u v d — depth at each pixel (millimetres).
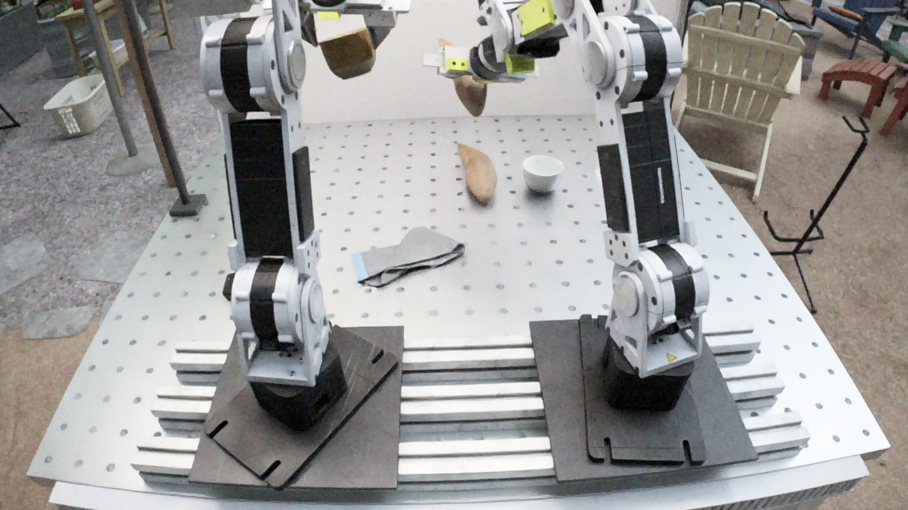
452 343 682
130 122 3515
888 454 1406
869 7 4540
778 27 2195
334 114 1279
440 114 1288
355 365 637
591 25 482
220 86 422
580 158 1125
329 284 835
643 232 513
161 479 558
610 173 515
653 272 493
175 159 948
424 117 1292
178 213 991
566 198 1007
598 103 516
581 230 928
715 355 678
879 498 1297
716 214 958
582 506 547
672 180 515
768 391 604
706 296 502
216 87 423
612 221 530
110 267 2241
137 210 2609
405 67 1212
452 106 1276
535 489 563
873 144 3061
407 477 544
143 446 559
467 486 559
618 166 501
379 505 556
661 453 530
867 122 3331
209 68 414
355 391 607
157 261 888
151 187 2785
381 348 657
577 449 551
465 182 1058
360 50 740
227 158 475
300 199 488
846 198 2554
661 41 460
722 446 540
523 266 858
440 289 821
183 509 543
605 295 800
